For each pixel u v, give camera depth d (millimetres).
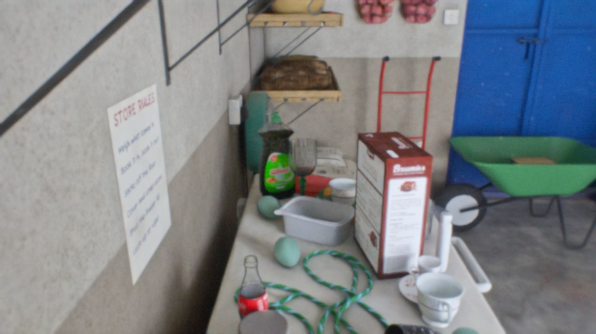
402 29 2957
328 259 1086
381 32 2967
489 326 858
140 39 741
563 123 3371
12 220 420
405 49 3000
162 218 855
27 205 442
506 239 2941
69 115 520
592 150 2848
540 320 2189
